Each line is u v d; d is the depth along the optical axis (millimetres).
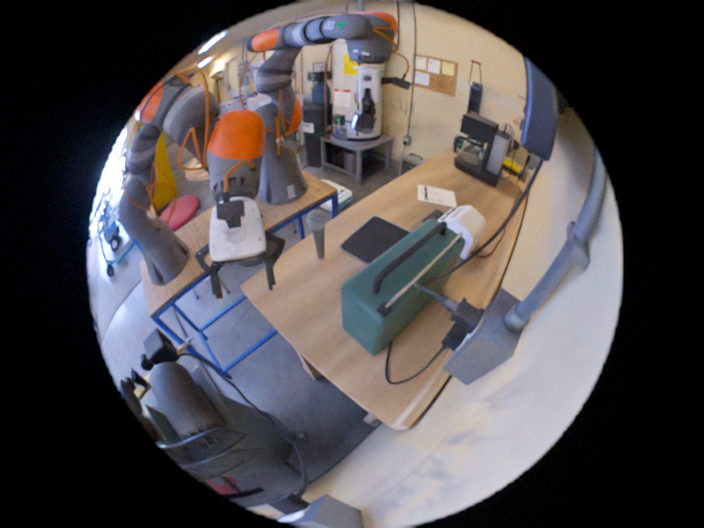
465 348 230
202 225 935
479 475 67
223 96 4486
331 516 78
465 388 267
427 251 486
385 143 2748
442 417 256
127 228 478
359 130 541
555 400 62
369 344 476
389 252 482
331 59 2208
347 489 260
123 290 1582
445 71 1593
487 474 60
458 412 216
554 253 206
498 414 123
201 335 1307
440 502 62
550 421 51
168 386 320
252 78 3379
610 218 60
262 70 551
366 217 830
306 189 1074
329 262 698
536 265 277
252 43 396
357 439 1081
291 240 2055
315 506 101
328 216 2266
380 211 854
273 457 617
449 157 1218
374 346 466
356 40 327
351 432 1110
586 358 54
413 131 2383
